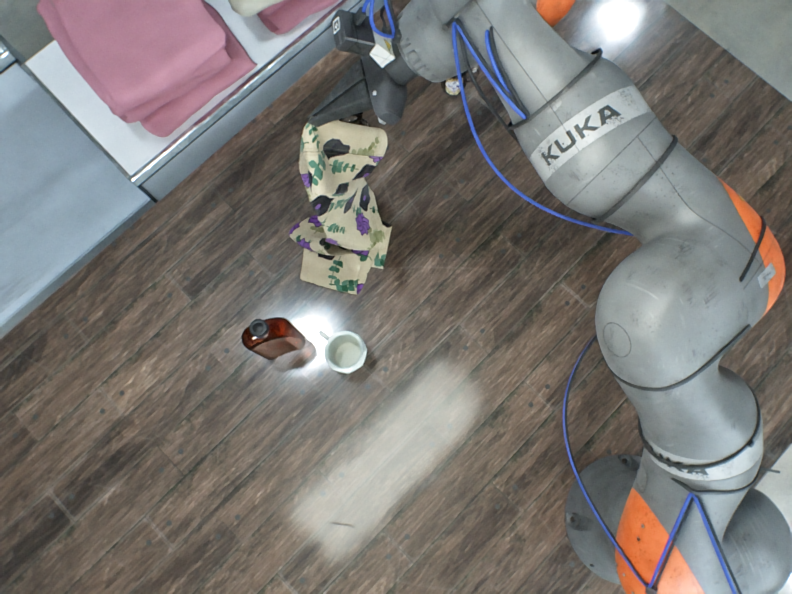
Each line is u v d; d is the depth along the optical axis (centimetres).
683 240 64.4
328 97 85.3
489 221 136.5
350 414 127.3
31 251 201.7
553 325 131.3
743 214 65.8
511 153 140.1
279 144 140.6
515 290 133.0
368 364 129.5
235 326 131.4
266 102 155.3
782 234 135.7
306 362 129.7
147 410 127.5
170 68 123.9
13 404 127.8
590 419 127.0
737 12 250.0
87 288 133.3
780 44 246.7
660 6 148.4
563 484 124.2
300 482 124.3
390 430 126.5
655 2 148.7
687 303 60.5
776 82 243.0
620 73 65.8
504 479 124.4
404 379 128.8
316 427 126.7
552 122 65.5
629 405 127.6
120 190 212.1
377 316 131.8
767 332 130.9
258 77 143.5
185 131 140.1
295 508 123.2
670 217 66.7
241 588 120.0
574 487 122.5
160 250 135.1
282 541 121.9
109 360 129.8
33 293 218.1
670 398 65.1
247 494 123.8
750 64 244.8
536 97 65.3
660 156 64.4
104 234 223.3
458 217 136.7
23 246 197.2
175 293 133.0
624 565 84.6
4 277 201.2
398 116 80.5
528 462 125.1
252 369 129.4
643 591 82.2
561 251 134.9
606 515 108.1
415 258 134.6
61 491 124.0
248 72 141.0
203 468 124.9
